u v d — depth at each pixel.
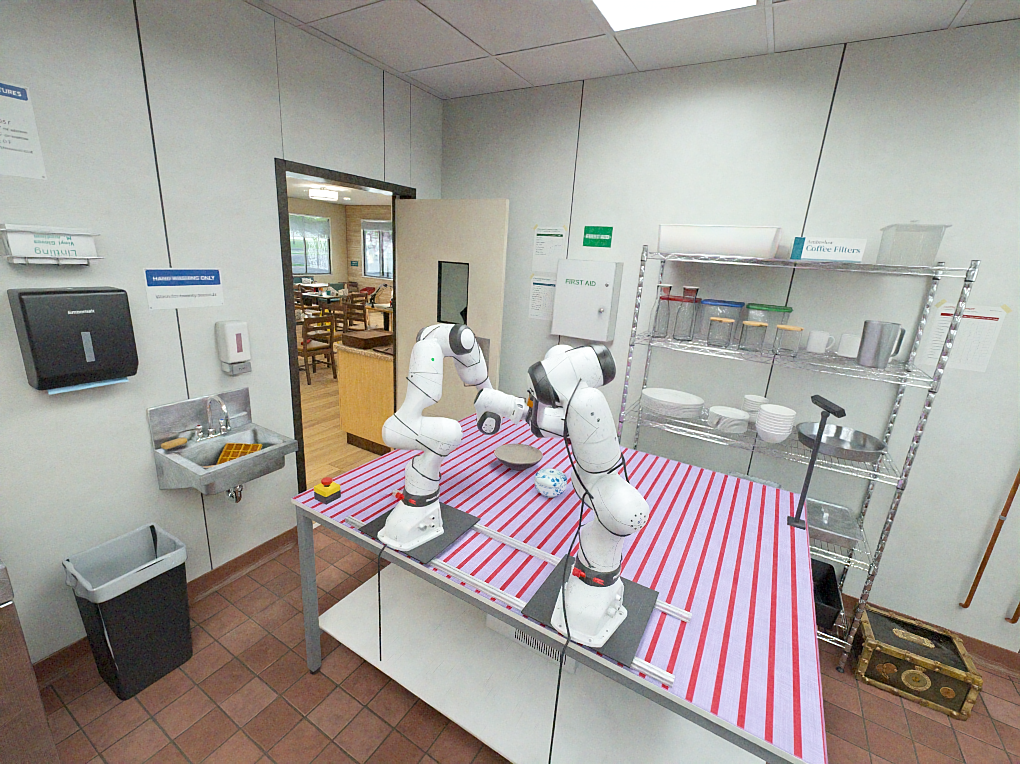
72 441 1.726
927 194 1.941
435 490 1.487
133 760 1.568
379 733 1.703
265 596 2.317
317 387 5.667
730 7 1.750
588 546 1.155
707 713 0.986
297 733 1.686
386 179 2.781
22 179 1.487
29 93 1.464
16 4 1.407
